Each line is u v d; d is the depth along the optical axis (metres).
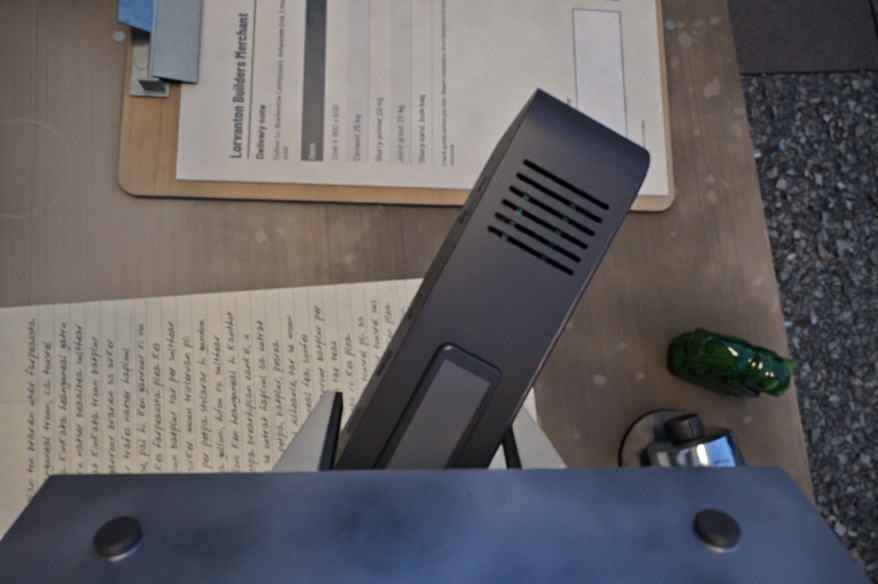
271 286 0.340
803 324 0.454
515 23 0.376
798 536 0.085
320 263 0.345
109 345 0.326
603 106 0.374
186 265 0.337
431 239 0.354
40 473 0.312
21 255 0.329
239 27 0.357
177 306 0.333
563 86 0.373
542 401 0.346
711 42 0.395
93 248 0.333
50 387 0.319
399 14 0.369
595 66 0.377
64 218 0.334
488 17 0.375
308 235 0.347
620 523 0.087
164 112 0.345
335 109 0.355
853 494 1.193
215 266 0.339
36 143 0.339
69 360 0.322
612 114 0.374
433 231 0.355
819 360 1.229
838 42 1.351
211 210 0.343
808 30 1.348
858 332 1.247
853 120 1.325
